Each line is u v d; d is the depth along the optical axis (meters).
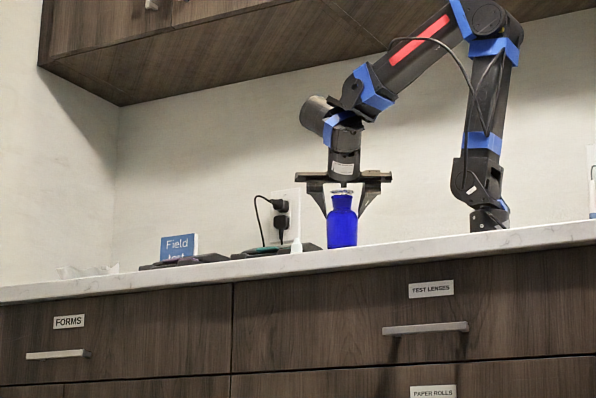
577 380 1.400
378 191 1.862
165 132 2.632
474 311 1.496
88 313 1.847
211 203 2.506
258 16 2.205
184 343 1.730
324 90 2.426
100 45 2.361
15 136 2.382
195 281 1.726
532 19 2.201
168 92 2.622
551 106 2.141
